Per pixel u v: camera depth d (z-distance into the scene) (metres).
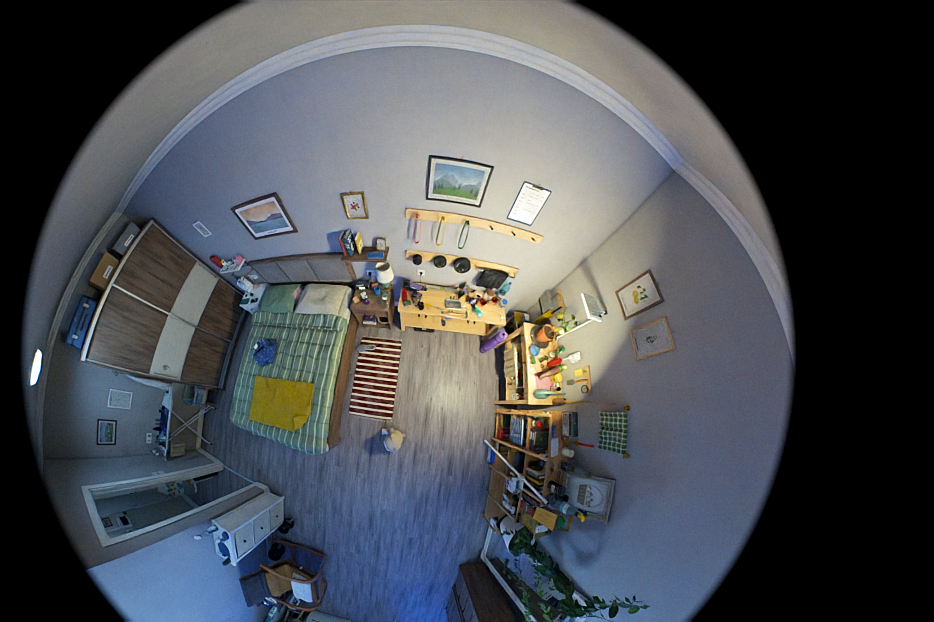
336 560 1.535
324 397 1.657
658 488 0.320
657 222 0.374
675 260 0.333
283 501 1.773
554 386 1.457
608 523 0.528
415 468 1.983
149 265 0.747
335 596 1.289
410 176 0.865
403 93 0.379
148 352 0.920
